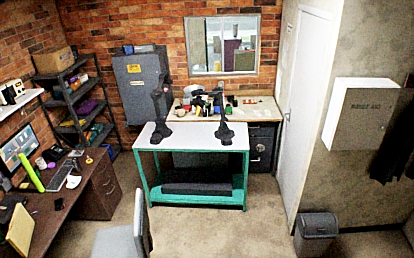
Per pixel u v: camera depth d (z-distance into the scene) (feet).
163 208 8.739
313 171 5.977
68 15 8.489
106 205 7.974
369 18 3.945
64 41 8.892
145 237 5.154
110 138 11.632
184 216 8.399
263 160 9.686
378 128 4.622
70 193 6.291
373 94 4.224
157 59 8.472
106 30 8.793
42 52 7.206
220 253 7.147
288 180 8.021
